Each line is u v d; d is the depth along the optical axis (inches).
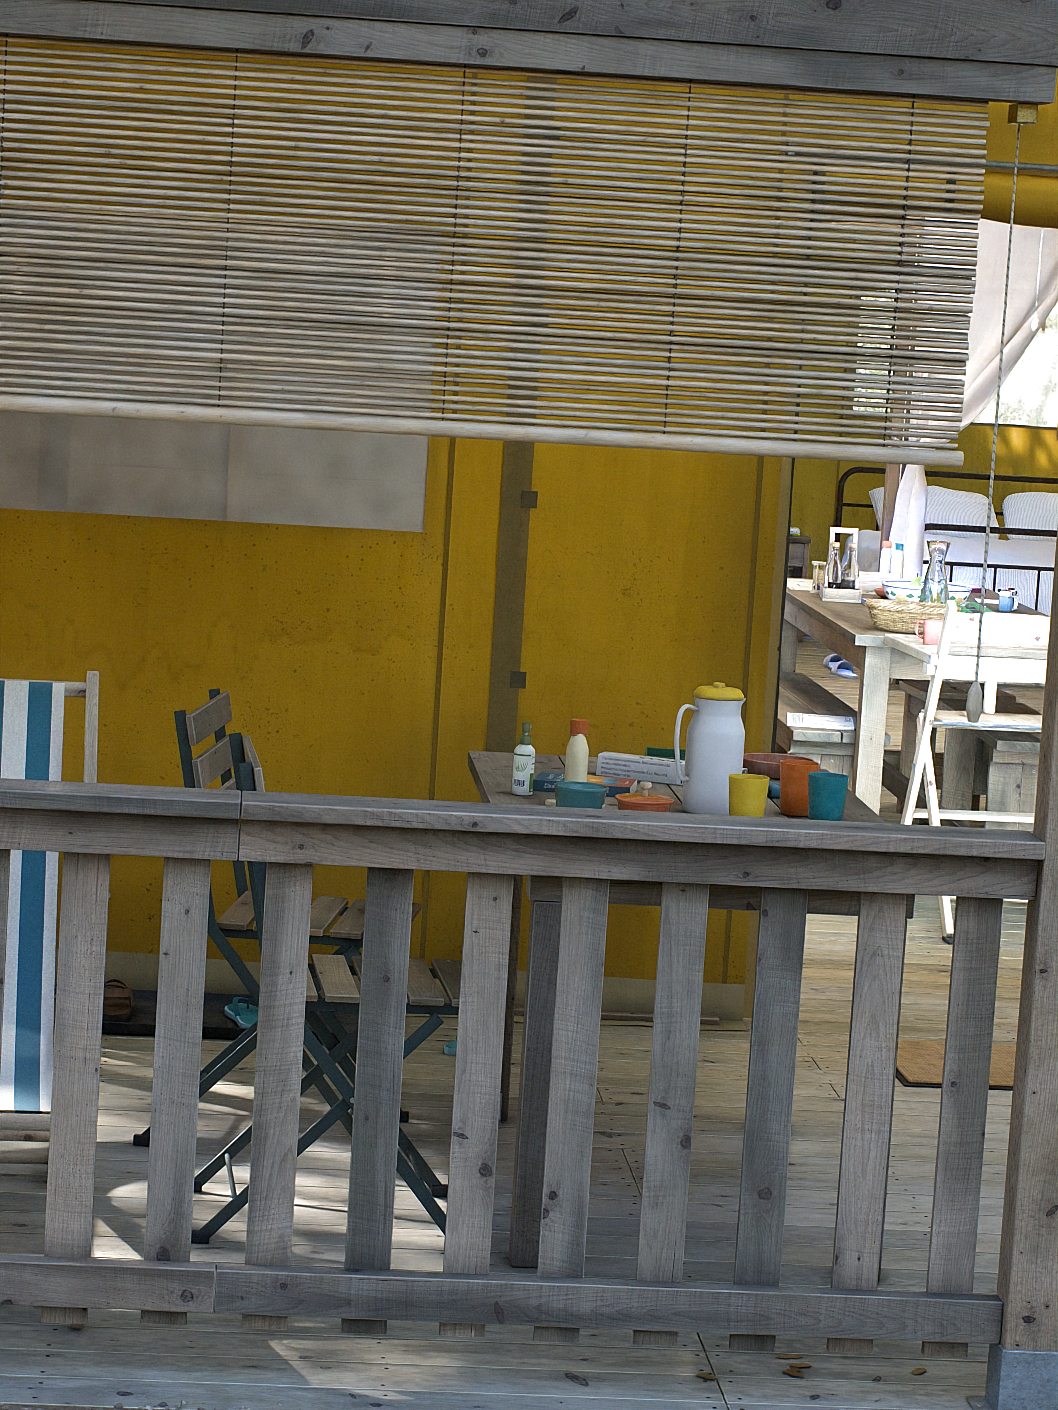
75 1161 221.13
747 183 216.41
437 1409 219.32
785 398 219.64
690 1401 224.20
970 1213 225.64
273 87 213.76
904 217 217.50
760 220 217.05
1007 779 433.63
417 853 218.75
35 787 216.45
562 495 333.73
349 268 215.95
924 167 217.11
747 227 217.09
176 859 219.34
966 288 218.78
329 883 336.56
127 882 335.44
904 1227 269.53
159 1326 232.79
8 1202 260.69
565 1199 223.65
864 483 733.79
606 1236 261.74
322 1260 250.62
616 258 216.99
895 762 495.21
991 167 328.36
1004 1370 224.17
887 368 219.58
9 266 214.74
